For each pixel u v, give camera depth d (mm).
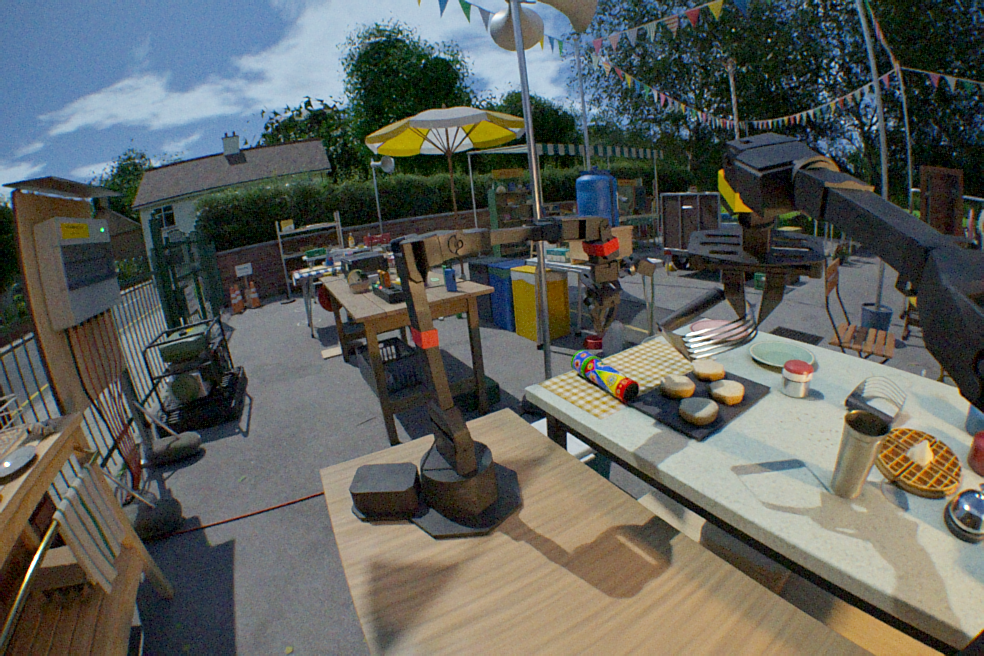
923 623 174
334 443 2082
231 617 980
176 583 1075
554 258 2723
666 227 5150
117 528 766
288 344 4034
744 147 268
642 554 493
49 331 1015
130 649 729
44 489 562
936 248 107
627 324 3515
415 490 640
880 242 142
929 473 329
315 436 2165
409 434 2126
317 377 3049
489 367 2922
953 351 78
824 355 778
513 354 3120
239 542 1338
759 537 391
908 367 1882
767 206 235
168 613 931
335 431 2210
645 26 3532
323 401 2613
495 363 2983
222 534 1374
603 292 670
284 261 7380
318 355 3577
